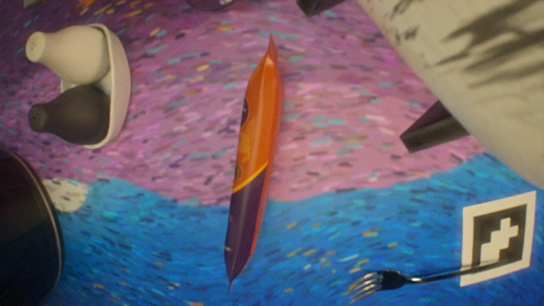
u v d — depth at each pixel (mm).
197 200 287
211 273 298
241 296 298
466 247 266
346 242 278
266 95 194
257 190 206
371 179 267
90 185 299
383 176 265
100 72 256
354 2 245
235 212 208
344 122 262
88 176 298
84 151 294
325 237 279
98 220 304
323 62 256
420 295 279
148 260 304
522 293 267
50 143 298
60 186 305
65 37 211
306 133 267
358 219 273
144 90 276
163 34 267
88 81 253
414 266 275
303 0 55
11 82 294
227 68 266
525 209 254
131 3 265
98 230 306
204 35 263
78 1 270
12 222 230
